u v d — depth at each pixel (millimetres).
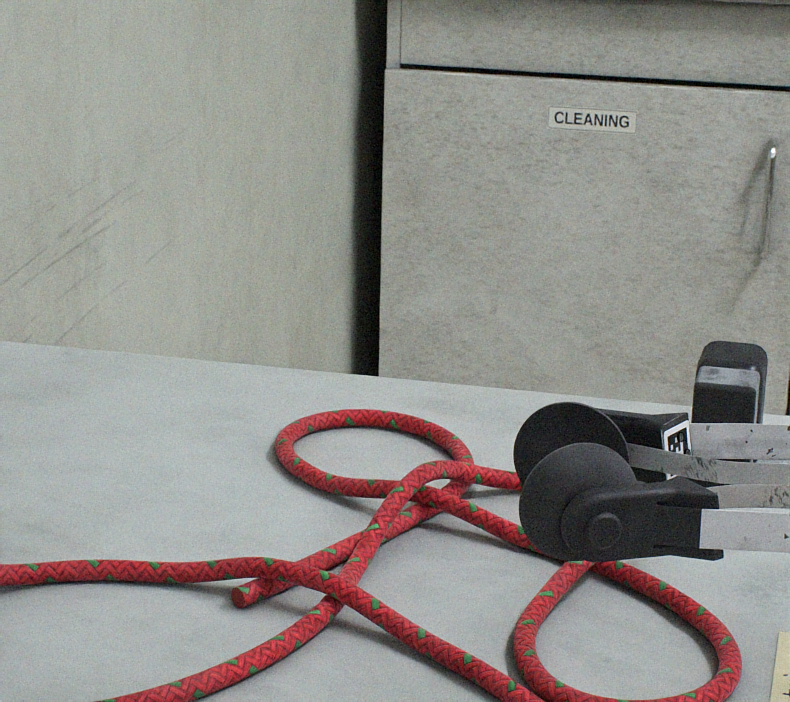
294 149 2115
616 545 588
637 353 2366
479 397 1188
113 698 793
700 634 883
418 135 2346
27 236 1405
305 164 2167
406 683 832
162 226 1700
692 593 925
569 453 596
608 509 584
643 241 2322
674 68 2270
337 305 2378
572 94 2289
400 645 866
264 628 879
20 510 1004
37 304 1435
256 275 2010
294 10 2065
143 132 1630
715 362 1057
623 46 2276
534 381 2408
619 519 586
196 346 1828
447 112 2330
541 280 2366
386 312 2425
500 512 1015
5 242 1368
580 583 933
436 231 2378
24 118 1382
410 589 922
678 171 2287
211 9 1783
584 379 2392
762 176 2267
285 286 2128
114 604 900
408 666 847
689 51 2260
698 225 2301
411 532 987
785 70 2242
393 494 971
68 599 904
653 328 2352
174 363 1237
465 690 827
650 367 2368
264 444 1102
